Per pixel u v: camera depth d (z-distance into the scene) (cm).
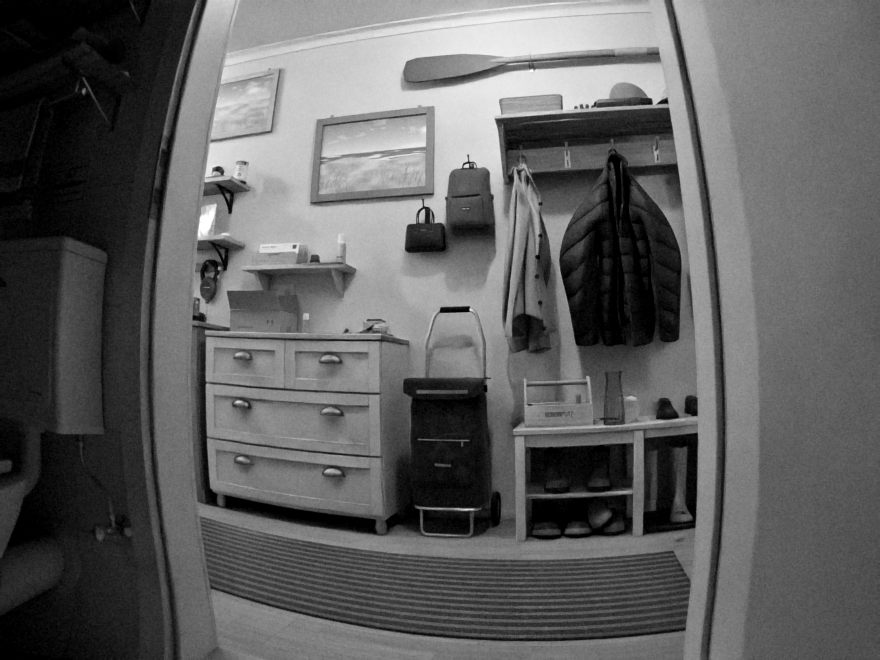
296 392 213.3
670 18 88.6
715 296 76.1
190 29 105.8
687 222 89.9
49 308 78.5
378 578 143.5
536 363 239.4
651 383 228.6
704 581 66.5
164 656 70.4
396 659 89.6
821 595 30.8
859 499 28.1
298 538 179.4
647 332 224.6
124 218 96.8
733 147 61.5
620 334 226.6
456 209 245.5
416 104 282.1
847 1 28.9
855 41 29.1
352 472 202.0
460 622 111.9
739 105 57.5
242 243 275.5
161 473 83.8
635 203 224.9
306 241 272.8
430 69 279.7
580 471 223.7
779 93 45.0
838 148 34.3
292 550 162.4
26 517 83.9
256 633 92.6
